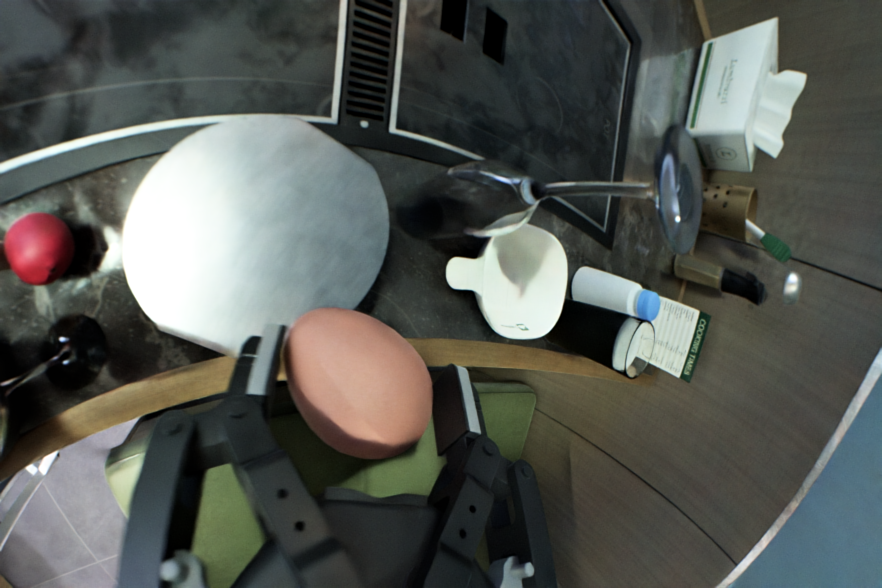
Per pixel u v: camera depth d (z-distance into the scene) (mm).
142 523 55
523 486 106
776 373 232
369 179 92
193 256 89
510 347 305
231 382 77
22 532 574
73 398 135
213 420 72
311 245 113
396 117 86
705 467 465
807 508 246
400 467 777
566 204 179
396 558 80
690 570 553
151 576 54
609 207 184
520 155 128
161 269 84
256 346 83
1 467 111
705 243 223
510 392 784
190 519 75
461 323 261
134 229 60
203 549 645
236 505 627
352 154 77
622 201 174
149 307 95
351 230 114
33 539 621
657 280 295
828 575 202
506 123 96
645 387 544
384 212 111
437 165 130
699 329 198
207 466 80
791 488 271
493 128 102
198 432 70
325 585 63
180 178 52
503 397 779
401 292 216
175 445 62
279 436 573
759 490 347
